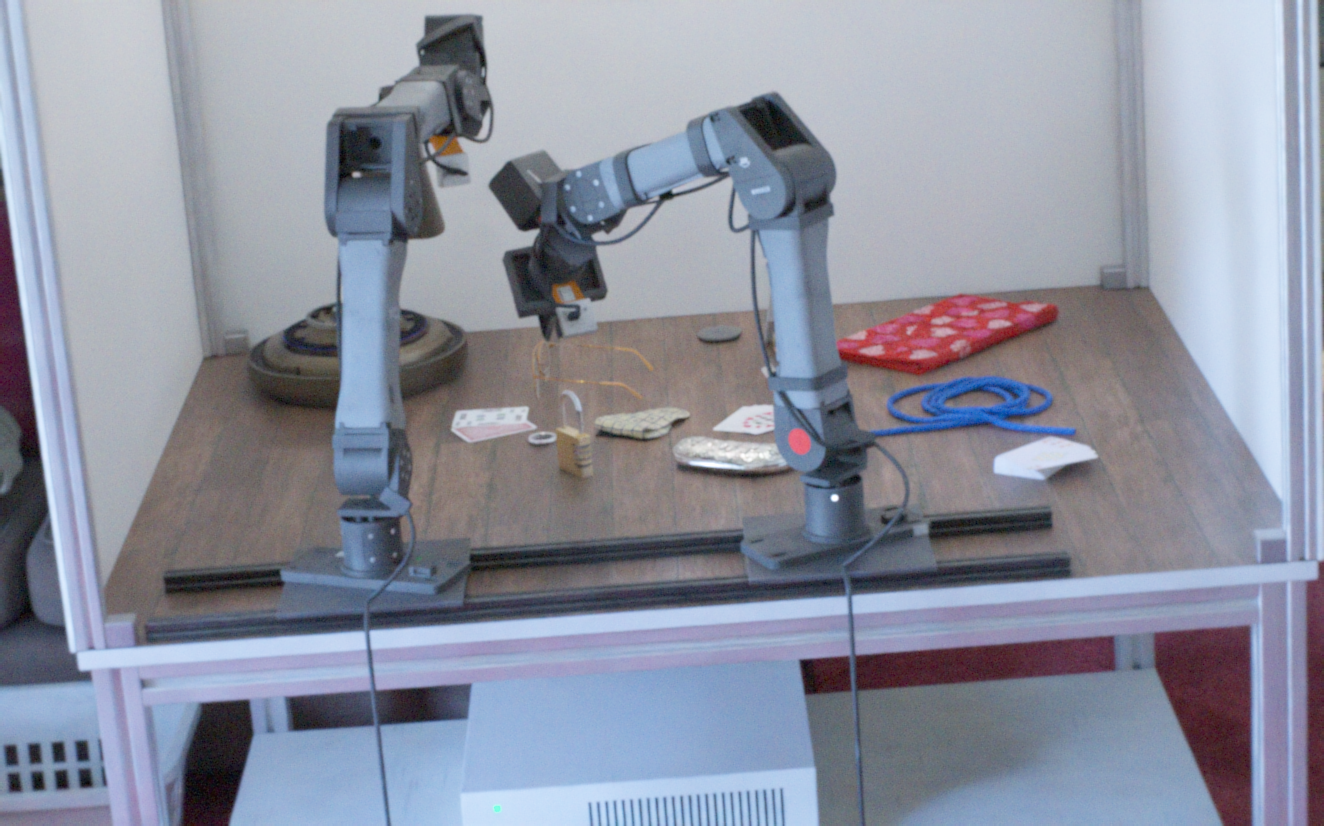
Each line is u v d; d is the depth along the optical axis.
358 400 3.162
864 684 4.857
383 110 3.198
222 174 4.069
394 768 4.102
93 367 3.332
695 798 3.740
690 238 4.103
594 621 3.124
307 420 3.815
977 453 3.509
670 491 3.463
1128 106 4.025
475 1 4.005
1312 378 3.056
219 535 3.434
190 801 4.621
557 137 4.060
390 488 3.154
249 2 4.002
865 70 4.038
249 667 3.145
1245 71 3.304
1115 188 4.089
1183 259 3.806
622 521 3.381
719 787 3.736
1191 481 3.366
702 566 3.230
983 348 3.880
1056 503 3.332
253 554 3.367
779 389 3.140
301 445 3.721
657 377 3.877
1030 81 4.044
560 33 4.019
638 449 3.612
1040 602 3.134
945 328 3.921
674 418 3.684
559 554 3.265
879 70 4.038
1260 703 3.172
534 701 3.990
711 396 3.786
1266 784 3.198
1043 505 3.269
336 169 3.176
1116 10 3.997
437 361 3.875
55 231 3.026
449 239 4.099
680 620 3.125
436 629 3.125
